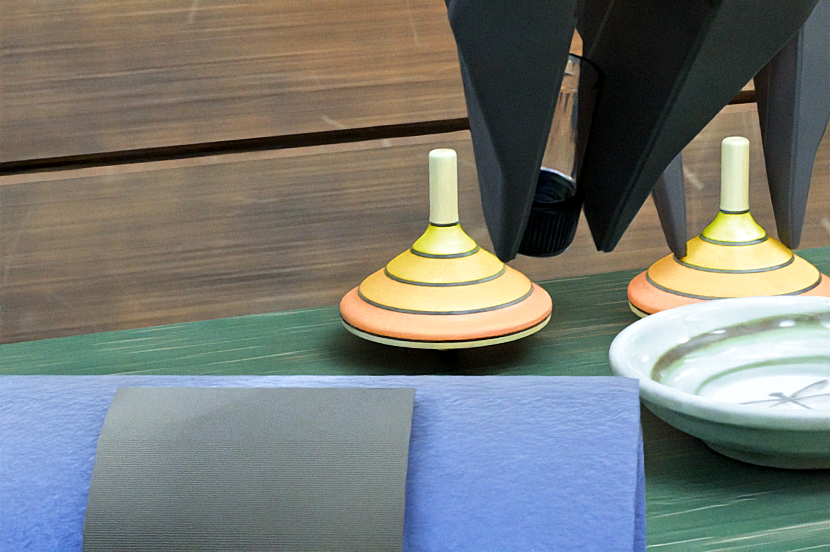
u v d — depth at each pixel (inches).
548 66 16.12
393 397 15.01
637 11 17.17
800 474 23.23
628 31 17.34
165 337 27.84
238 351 27.28
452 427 14.89
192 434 14.68
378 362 26.79
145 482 14.41
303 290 40.46
